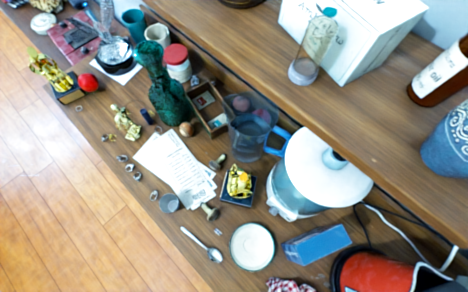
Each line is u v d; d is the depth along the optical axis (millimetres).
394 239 588
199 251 587
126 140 708
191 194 639
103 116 742
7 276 1341
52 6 1254
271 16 324
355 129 256
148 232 1419
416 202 225
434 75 232
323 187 381
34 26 1186
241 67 292
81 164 1595
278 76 285
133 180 660
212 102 746
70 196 1512
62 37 1062
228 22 321
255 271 555
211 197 634
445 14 276
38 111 1764
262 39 308
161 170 668
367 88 276
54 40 1056
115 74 793
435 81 233
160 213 624
